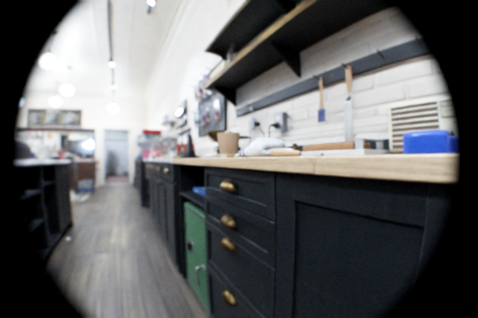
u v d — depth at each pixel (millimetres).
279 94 1108
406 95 592
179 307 1088
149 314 1009
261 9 1036
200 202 1040
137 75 5010
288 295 444
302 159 381
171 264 1600
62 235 2037
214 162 750
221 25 1800
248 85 1427
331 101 854
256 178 556
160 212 2083
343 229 339
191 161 1003
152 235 2233
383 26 625
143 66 4519
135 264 1568
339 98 819
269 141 616
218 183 798
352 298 314
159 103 4891
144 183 3602
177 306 1096
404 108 508
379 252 281
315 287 387
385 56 620
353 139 766
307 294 404
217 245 815
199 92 2034
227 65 1175
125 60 4152
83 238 2023
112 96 6581
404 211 248
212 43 1375
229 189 662
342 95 803
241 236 633
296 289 433
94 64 4166
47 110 5722
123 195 4716
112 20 2774
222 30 1232
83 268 1417
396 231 262
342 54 788
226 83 1425
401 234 255
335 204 346
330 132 854
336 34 803
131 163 7190
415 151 253
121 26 2966
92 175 6090
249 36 1307
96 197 4386
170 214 1615
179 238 1472
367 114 714
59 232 1815
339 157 314
